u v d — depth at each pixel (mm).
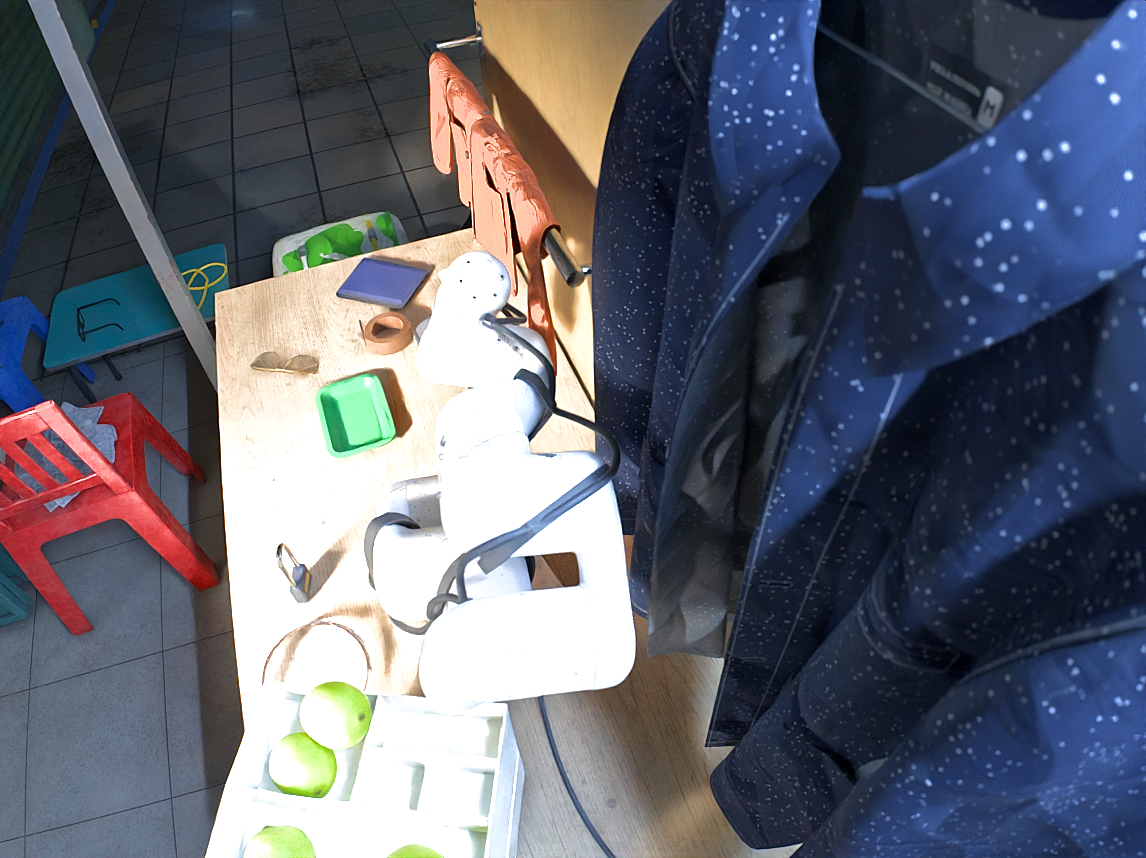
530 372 723
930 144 302
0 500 1452
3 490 1626
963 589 292
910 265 253
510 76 1262
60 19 1197
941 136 295
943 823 342
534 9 1027
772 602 473
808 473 356
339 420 1331
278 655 1034
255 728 701
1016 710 263
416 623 1066
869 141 340
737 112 336
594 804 892
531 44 1092
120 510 1641
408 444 1292
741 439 558
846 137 365
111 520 2078
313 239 2204
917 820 346
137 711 1692
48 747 1620
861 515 376
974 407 278
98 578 1946
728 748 933
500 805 685
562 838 865
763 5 312
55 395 2439
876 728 422
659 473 649
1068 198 199
